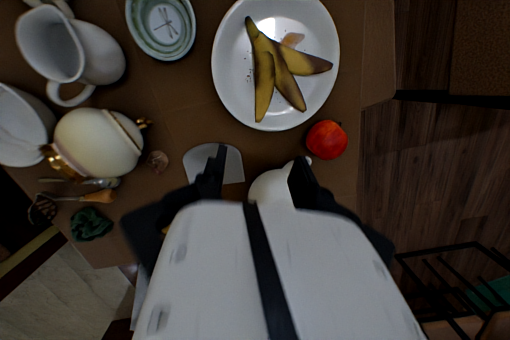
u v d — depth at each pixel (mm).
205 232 76
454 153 1194
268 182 325
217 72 288
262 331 51
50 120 297
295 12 263
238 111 315
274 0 254
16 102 312
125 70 303
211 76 309
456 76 429
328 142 295
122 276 1672
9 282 726
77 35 210
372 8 506
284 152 369
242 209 91
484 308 1949
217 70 287
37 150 324
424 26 902
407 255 1556
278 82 293
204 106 329
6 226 735
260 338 50
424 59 963
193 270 63
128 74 306
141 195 408
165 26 272
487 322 1317
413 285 1784
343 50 295
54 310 1886
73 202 414
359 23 280
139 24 267
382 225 1450
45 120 285
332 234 87
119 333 1833
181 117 337
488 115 1092
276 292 57
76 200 411
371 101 610
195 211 86
